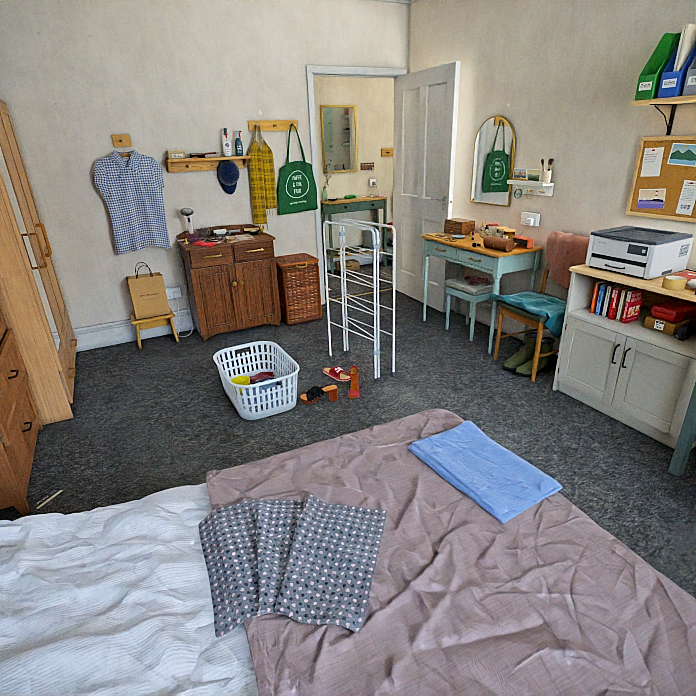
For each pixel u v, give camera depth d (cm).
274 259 390.1
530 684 81.9
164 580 104.6
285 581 100.8
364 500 125.1
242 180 395.0
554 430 256.9
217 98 365.1
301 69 385.9
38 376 269.3
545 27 298.4
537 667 84.5
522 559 106.6
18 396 231.1
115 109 337.7
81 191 345.5
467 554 108.5
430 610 94.2
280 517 119.2
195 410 289.3
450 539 111.2
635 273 240.0
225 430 267.9
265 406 276.0
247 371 336.8
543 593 98.5
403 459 141.2
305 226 435.0
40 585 103.4
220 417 280.9
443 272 420.5
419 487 128.7
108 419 283.1
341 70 399.5
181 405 295.5
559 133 305.6
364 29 397.7
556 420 265.8
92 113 332.3
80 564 111.1
